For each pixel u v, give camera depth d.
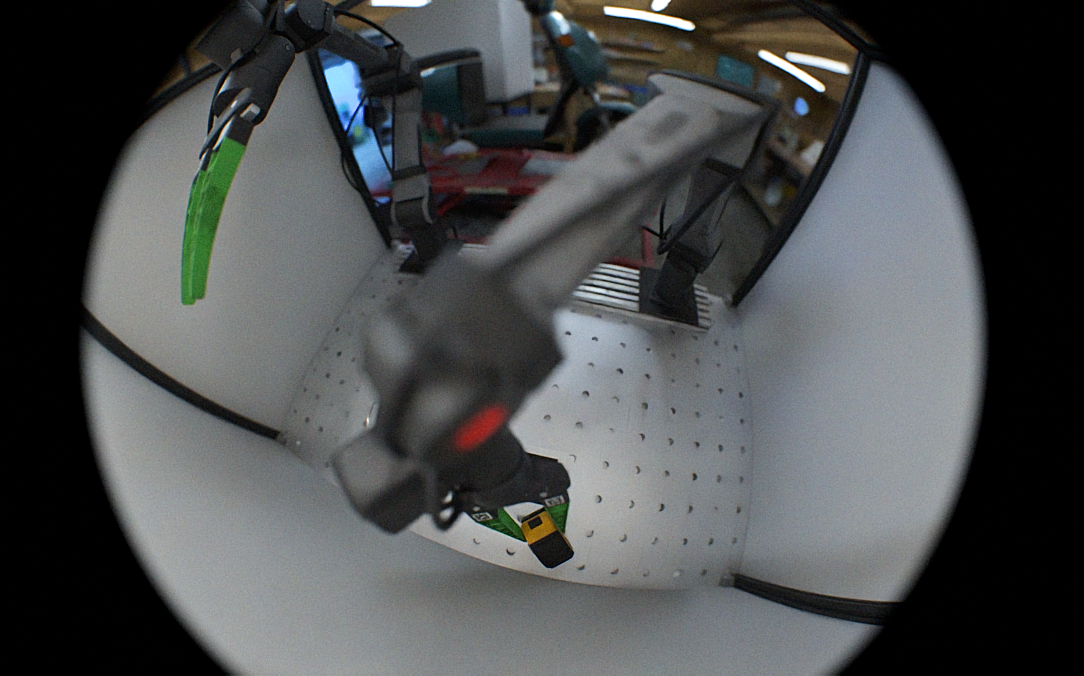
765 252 0.378
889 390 0.105
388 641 0.075
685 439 0.375
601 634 0.136
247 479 0.158
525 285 0.085
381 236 0.620
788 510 0.210
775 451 0.288
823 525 0.138
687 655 0.085
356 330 0.514
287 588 0.069
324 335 0.505
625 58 2.720
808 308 0.271
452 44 0.971
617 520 0.320
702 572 0.260
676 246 0.380
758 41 1.207
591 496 0.342
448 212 2.059
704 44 1.959
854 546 0.077
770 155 3.129
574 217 0.067
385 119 3.549
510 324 0.075
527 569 0.287
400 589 0.146
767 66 1.699
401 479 0.104
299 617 0.053
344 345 0.495
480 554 0.300
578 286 0.098
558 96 0.899
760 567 0.201
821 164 0.187
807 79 1.173
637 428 0.392
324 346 0.496
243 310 0.287
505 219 1.789
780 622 0.082
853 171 0.134
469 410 0.076
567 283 0.090
